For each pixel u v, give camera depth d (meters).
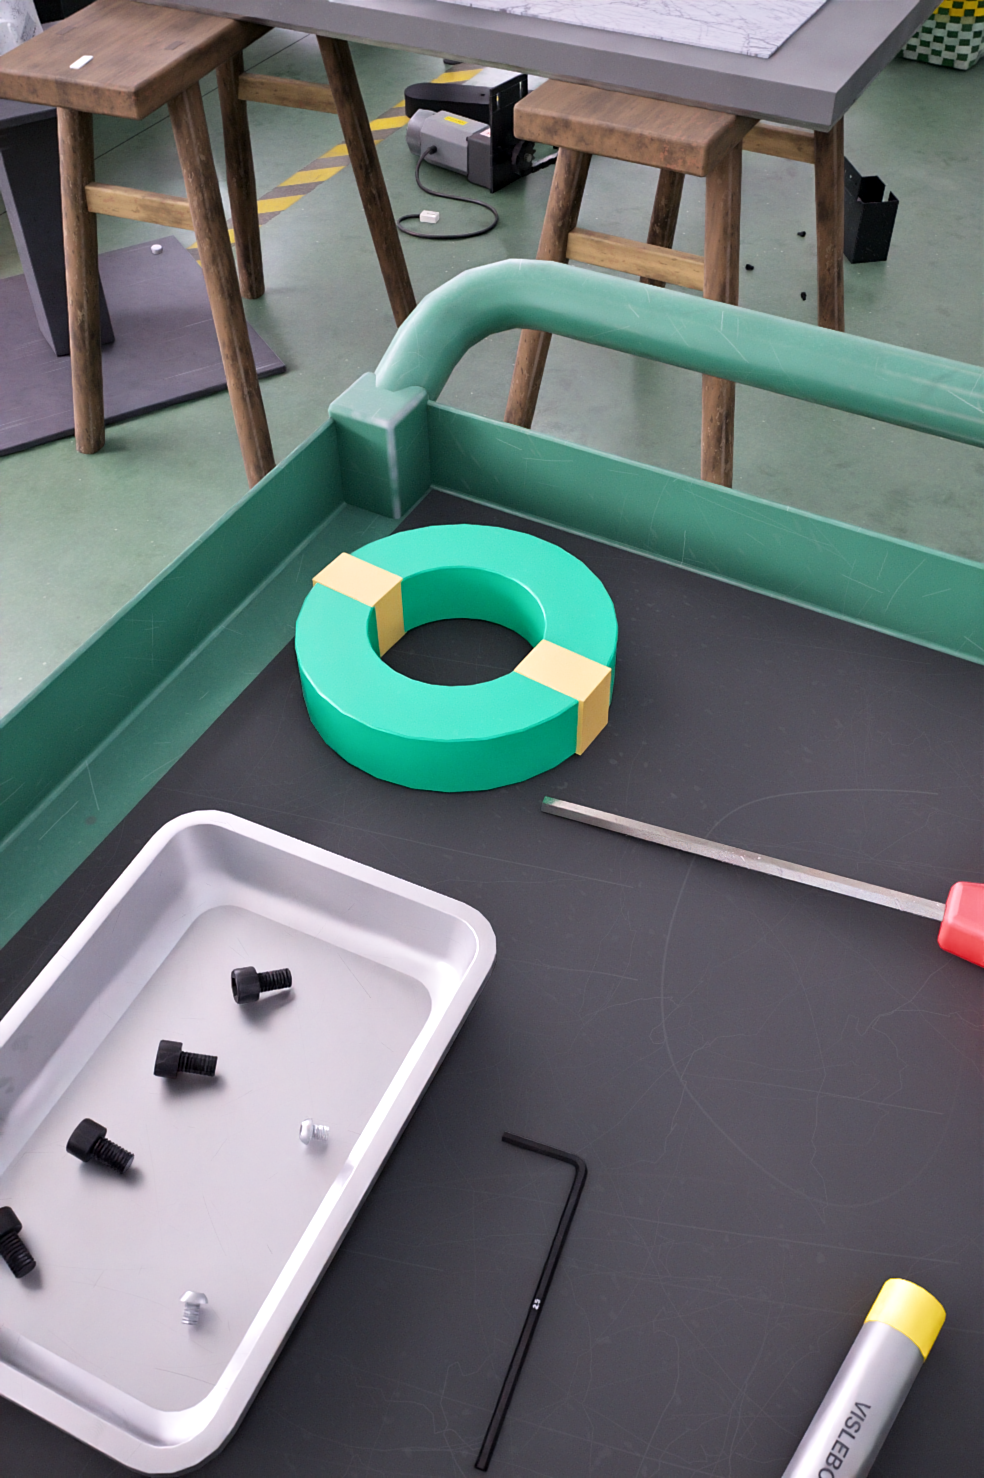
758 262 2.375
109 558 1.822
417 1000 0.377
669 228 2.005
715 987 0.380
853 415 2.038
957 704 0.457
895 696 0.460
